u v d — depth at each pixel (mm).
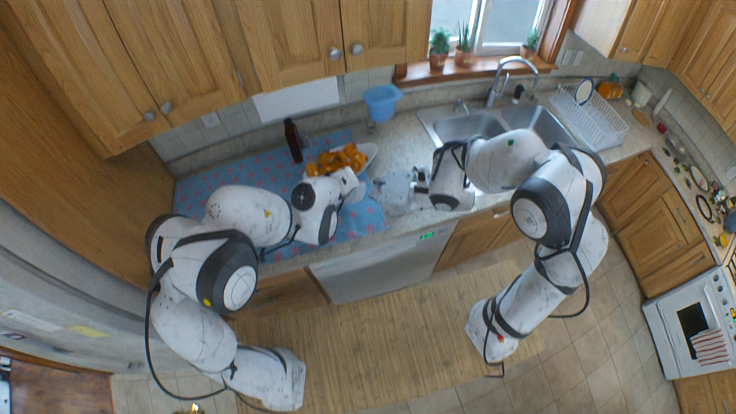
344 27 613
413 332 888
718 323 707
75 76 385
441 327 892
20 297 267
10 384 954
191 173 1178
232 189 415
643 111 1444
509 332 543
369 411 1401
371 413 1394
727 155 847
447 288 962
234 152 1196
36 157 343
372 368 831
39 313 344
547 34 1168
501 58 1261
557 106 1363
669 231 1235
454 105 1341
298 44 616
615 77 1488
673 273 1210
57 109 414
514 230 1587
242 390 487
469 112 1315
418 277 1613
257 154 1212
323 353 859
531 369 1454
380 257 1138
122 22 365
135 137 627
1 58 178
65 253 442
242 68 632
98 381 1317
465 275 983
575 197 343
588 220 373
